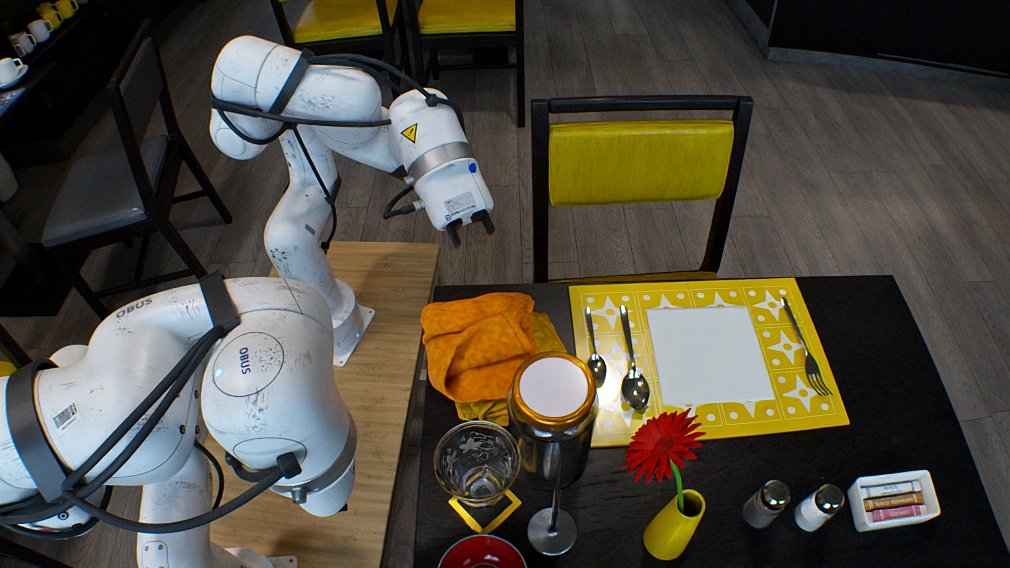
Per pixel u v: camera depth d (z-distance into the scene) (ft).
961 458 2.238
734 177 3.842
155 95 5.110
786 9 8.568
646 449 1.663
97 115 8.933
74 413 0.952
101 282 6.423
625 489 2.284
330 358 1.166
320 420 1.053
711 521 2.176
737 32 10.177
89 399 0.966
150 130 8.589
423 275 3.644
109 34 8.850
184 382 1.002
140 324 1.087
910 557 1.982
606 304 2.879
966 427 4.853
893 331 2.729
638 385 2.563
